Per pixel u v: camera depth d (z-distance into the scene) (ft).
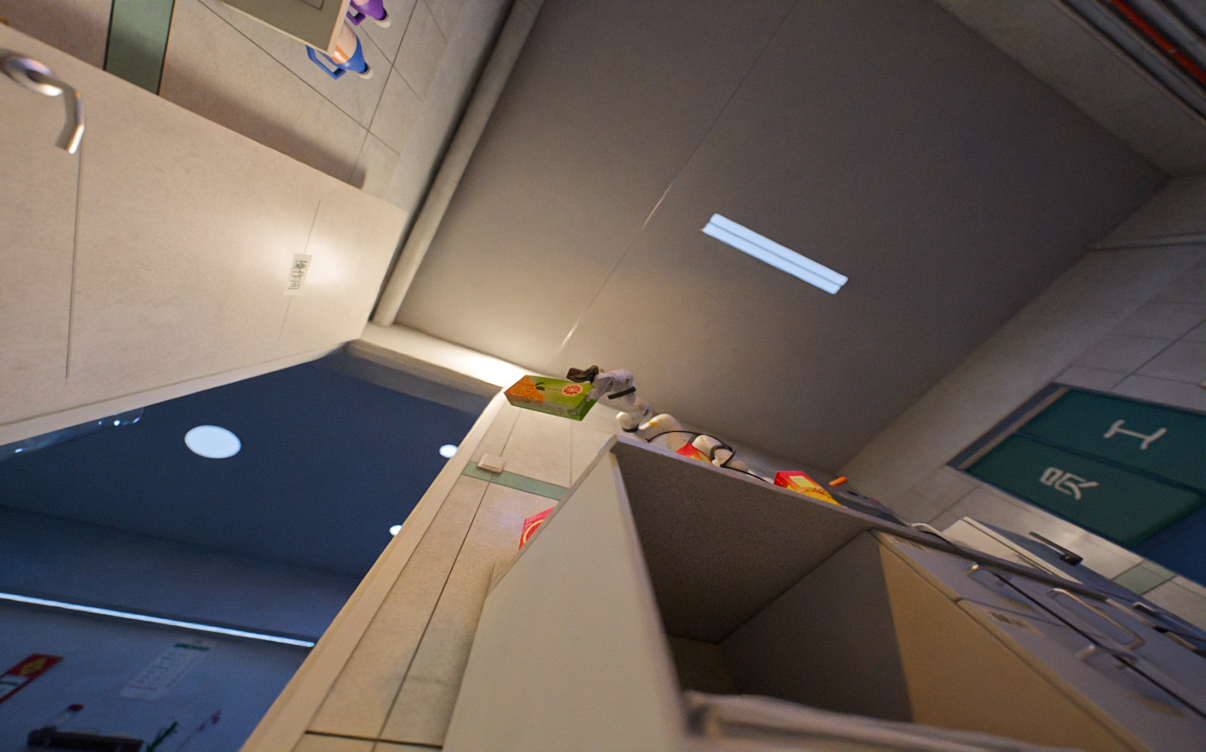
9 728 6.484
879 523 2.082
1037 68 5.854
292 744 1.308
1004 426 7.018
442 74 4.483
